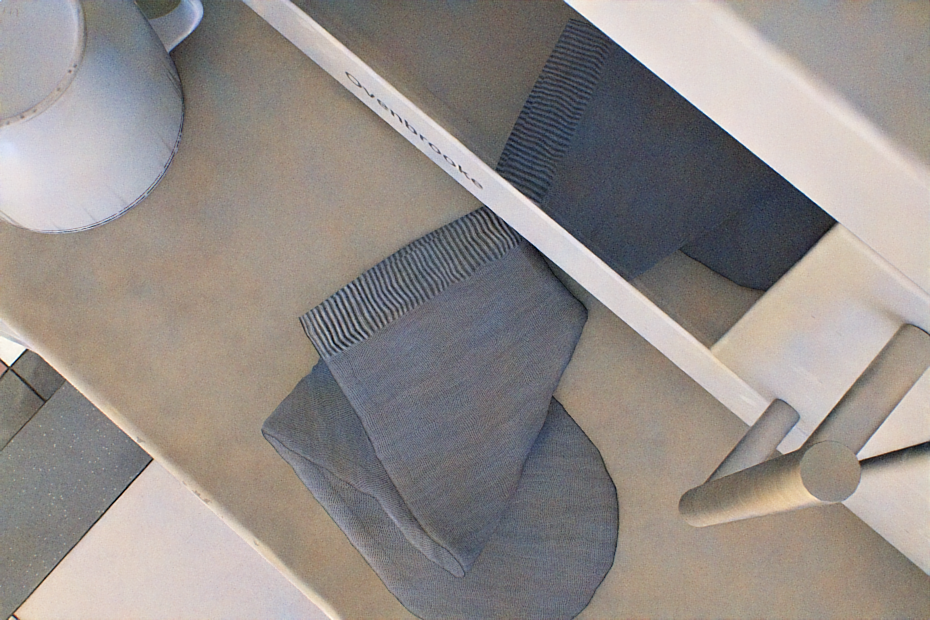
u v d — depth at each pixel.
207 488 0.481
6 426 1.586
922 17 0.226
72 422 1.586
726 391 0.448
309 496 0.480
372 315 0.480
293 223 0.497
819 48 0.225
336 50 0.451
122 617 1.547
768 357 0.377
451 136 0.438
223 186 0.500
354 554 0.476
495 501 0.464
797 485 0.259
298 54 0.509
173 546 1.560
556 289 0.487
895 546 0.455
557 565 0.473
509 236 0.493
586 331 0.489
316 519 0.479
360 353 0.479
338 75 0.481
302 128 0.504
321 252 0.495
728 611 0.471
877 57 0.225
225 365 0.489
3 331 0.962
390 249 0.495
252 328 0.491
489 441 0.471
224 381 0.488
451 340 0.482
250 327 0.491
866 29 0.226
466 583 0.472
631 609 0.472
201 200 0.499
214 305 0.493
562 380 0.486
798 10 0.227
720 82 0.248
